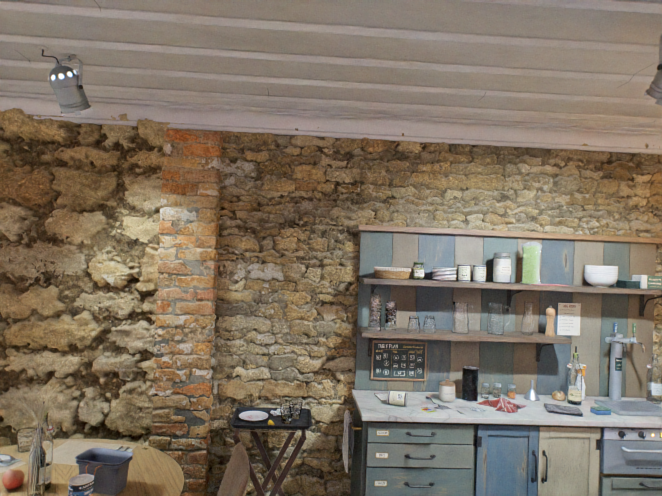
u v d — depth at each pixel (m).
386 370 3.285
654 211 3.493
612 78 2.504
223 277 3.313
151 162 3.297
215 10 1.992
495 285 3.090
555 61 2.363
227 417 3.310
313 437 3.328
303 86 2.777
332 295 3.352
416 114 3.211
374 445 2.807
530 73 2.478
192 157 3.194
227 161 3.285
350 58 2.403
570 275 3.376
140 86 2.975
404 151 3.386
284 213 3.323
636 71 2.451
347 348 3.357
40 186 3.244
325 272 3.332
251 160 3.333
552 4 1.808
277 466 3.196
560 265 3.372
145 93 3.026
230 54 2.388
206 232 3.187
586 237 3.344
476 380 3.126
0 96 3.131
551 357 3.364
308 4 1.913
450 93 2.798
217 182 3.216
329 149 3.357
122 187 3.291
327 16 2.002
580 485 2.886
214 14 2.026
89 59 2.579
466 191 3.408
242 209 3.310
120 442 2.654
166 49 2.366
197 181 3.192
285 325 3.325
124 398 3.272
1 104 3.195
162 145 3.278
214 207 3.200
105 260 3.262
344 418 3.143
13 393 3.219
